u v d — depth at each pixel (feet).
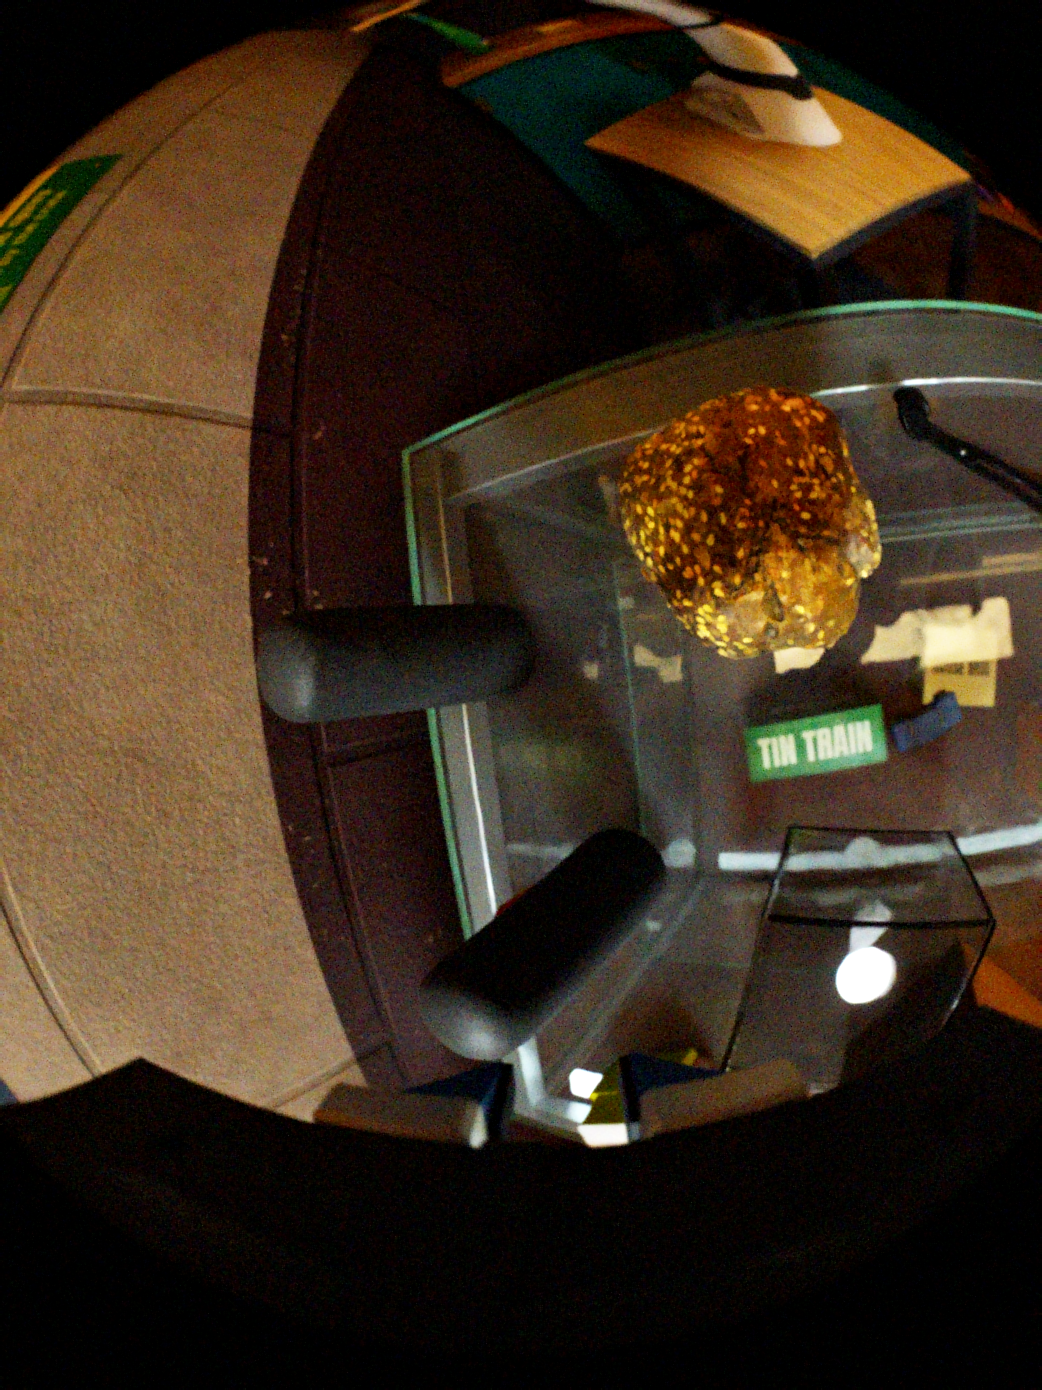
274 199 0.735
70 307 0.398
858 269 1.876
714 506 0.546
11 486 0.401
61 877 0.444
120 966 0.483
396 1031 0.913
